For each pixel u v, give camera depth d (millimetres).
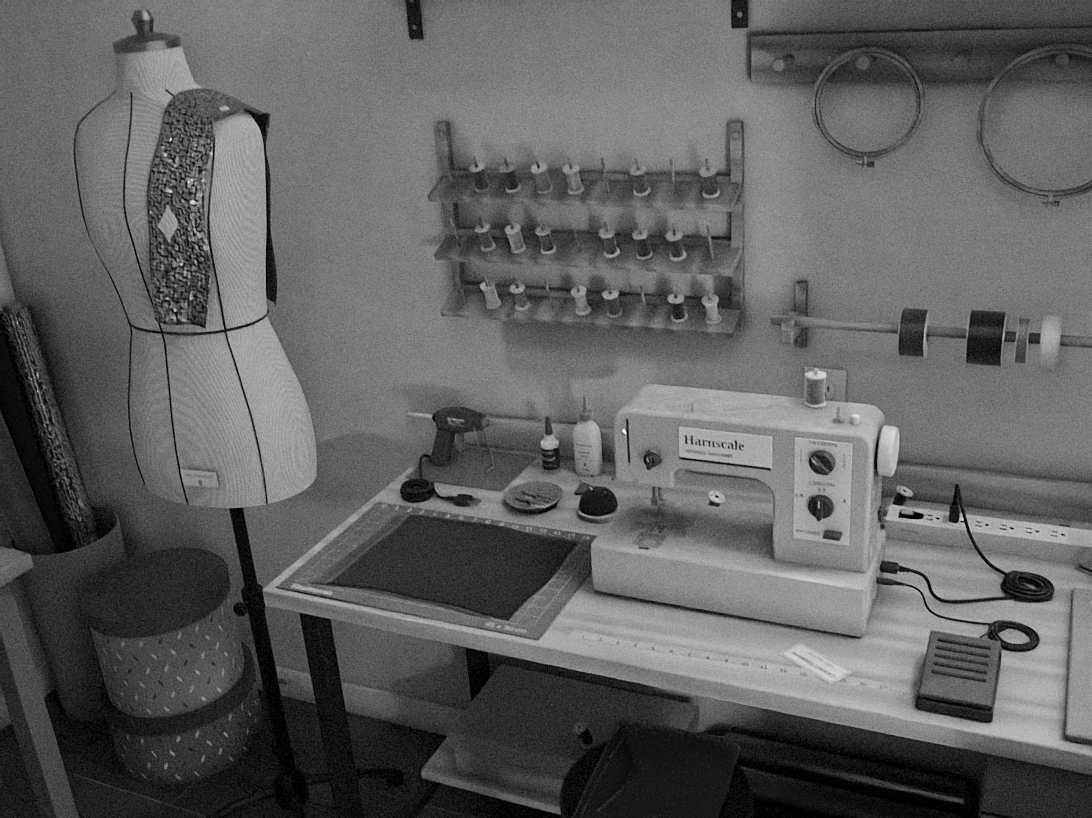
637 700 2250
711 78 1802
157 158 1776
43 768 2040
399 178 2105
